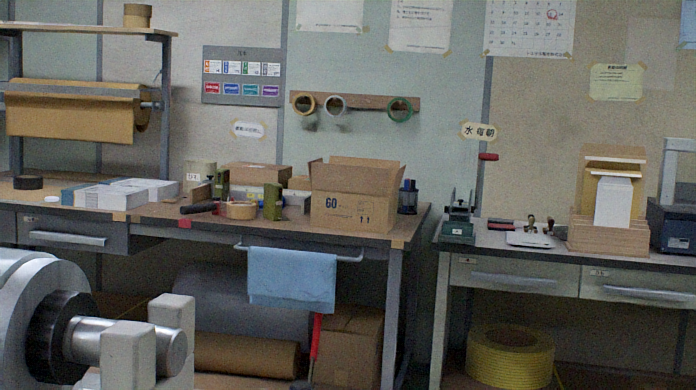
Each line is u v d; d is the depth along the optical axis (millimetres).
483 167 3089
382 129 3154
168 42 3014
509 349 2784
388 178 2606
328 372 2727
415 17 3057
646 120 2934
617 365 3093
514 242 2558
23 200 2649
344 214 2450
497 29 2998
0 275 358
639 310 3043
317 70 3175
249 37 3215
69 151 3468
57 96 2970
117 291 3520
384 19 3087
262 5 3183
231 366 2734
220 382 2695
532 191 3064
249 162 3213
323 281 2354
